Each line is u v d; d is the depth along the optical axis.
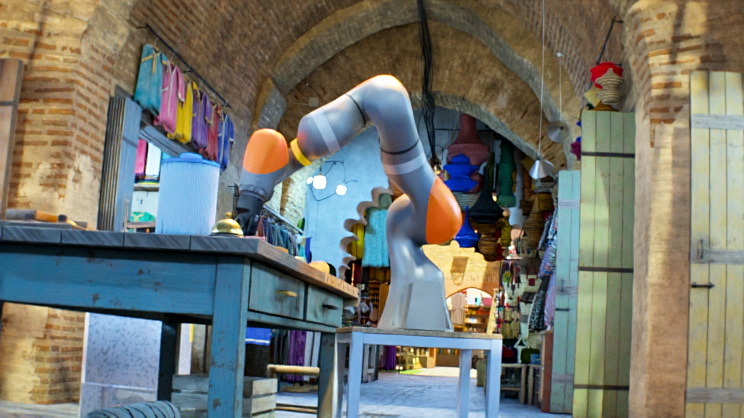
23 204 6.622
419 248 3.129
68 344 6.762
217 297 2.348
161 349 3.967
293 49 12.365
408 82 14.088
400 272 3.051
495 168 16.088
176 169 2.446
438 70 14.070
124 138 7.401
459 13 12.449
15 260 2.433
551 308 10.870
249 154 2.873
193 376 3.687
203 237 2.305
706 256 5.740
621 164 7.006
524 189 15.913
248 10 10.635
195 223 2.434
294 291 2.971
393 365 21.949
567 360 9.149
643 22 6.332
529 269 16.021
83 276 2.405
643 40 6.344
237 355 2.323
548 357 9.341
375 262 17.851
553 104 11.961
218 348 2.329
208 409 2.310
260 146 2.866
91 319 5.141
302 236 16.212
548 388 9.297
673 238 6.091
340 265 16.537
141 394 5.062
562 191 9.395
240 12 10.466
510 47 12.070
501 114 13.864
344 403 9.362
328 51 13.023
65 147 6.658
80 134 6.851
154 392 5.049
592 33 9.741
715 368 5.635
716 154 5.825
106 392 5.072
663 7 6.327
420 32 14.173
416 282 2.968
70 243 2.343
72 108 6.711
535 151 13.783
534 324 12.195
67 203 6.679
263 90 12.323
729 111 5.852
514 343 12.436
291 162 2.978
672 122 6.202
